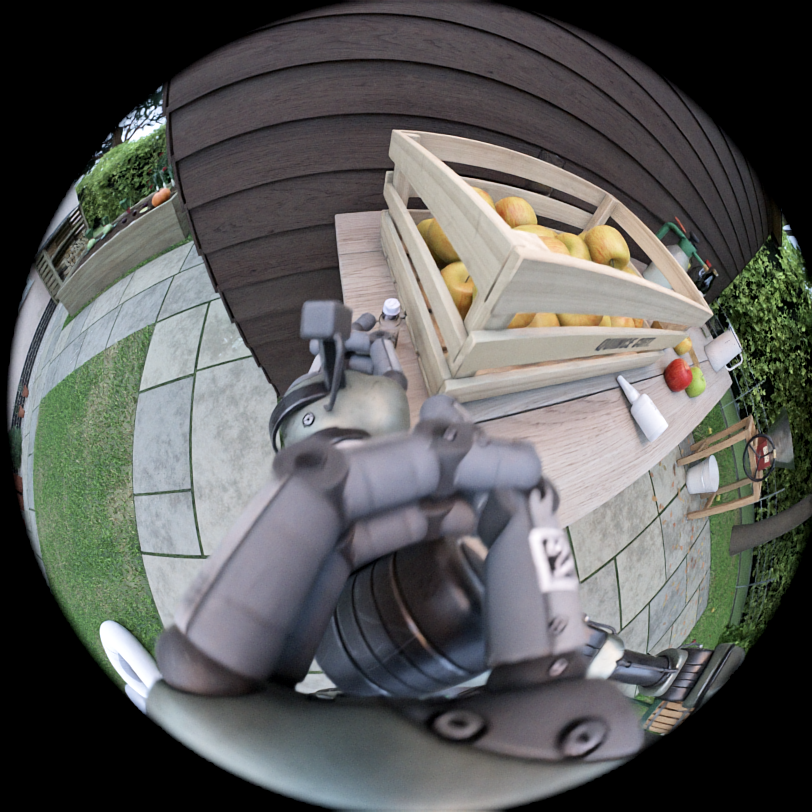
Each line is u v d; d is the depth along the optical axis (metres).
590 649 0.183
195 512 0.808
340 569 0.058
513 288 0.127
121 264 1.074
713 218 0.364
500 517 0.064
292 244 0.469
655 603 0.902
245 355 1.118
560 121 0.252
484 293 0.145
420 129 0.292
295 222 0.417
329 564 0.056
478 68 0.150
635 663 0.150
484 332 0.175
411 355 0.310
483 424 0.292
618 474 0.299
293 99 0.165
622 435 0.325
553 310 0.154
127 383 0.907
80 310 0.905
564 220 0.396
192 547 0.741
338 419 0.141
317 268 0.553
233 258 0.432
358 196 0.411
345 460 0.056
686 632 0.746
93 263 0.734
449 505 0.078
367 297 0.335
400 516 0.073
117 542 0.569
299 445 0.058
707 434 1.557
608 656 0.175
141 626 0.404
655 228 0.531
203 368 1.053
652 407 0.298
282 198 0.356
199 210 0.284
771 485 1.065
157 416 0.905
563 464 0.290
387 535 0.069
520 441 0.073
